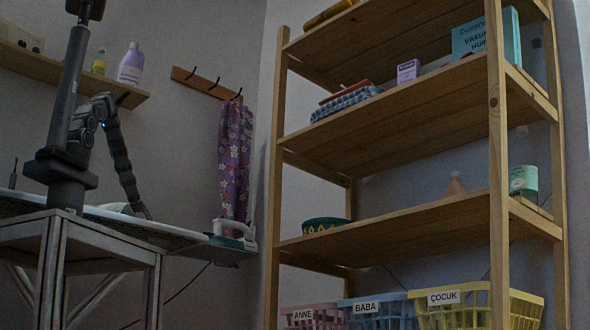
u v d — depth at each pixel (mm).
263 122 2716
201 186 2490
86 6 1275
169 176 2365
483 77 1470
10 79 1814
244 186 2565
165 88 2359
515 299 1452
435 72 1465
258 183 2690
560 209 1605
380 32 1839
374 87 1772
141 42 2255
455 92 1551
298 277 2425
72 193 1303
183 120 2430
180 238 1854
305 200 2443
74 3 1297
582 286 1590
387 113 1677
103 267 1463
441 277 1919
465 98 1582
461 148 1916
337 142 1879
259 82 2780
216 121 2571
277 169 1896
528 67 1771
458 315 1759
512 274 1740
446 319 1590
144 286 1418
